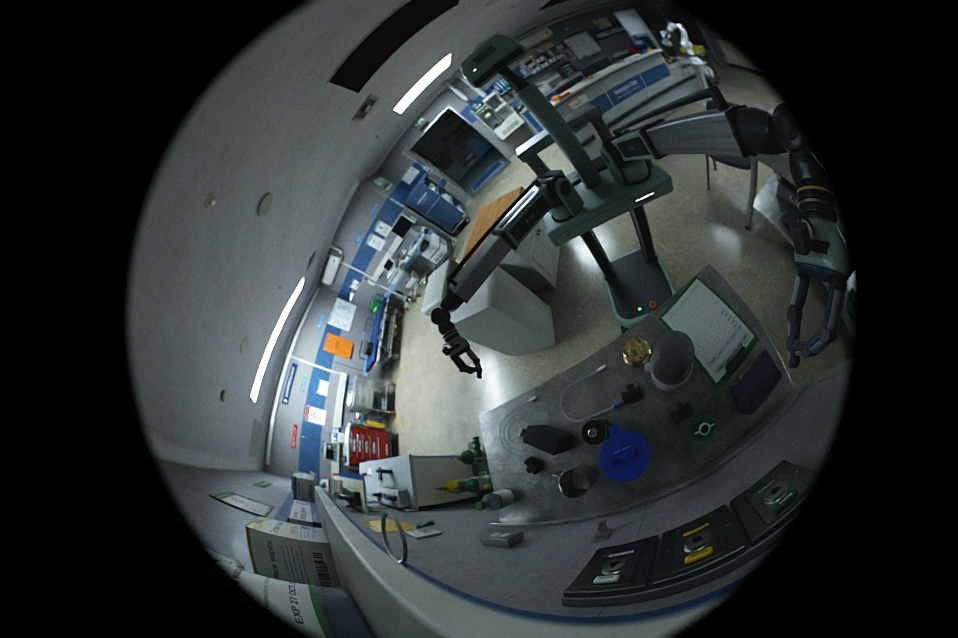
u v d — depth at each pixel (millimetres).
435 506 1214
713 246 963
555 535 371
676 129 167
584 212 698
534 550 307
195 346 332
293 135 565
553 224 801
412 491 1095
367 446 2714
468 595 140
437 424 2598
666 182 476
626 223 1665
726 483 141
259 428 1634
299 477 664
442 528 613
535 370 1884
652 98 1179
